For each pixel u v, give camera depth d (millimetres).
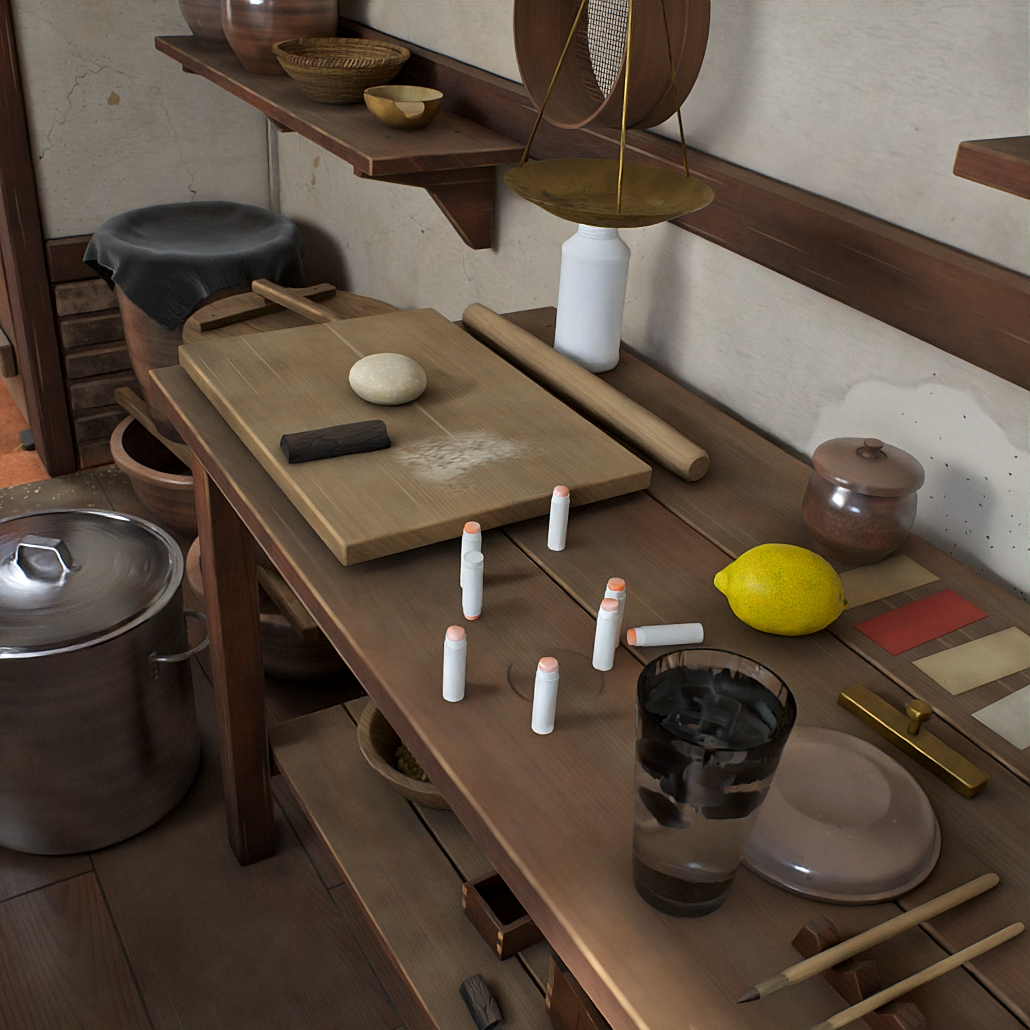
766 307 1264
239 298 1883
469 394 1207
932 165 1035
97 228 2341
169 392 1250
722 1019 622
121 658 1496
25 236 2261
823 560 914
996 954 670
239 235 2222
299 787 1496
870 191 1103
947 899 687
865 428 1178
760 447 1223
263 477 1102
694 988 638
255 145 2430
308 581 958
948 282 1031
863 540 1000
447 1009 1226
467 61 1693
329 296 1907
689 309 1379
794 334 1236
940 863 729
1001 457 1041
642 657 897
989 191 990
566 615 938
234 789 1549
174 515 2281
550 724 810
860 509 989
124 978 1458
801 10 1125
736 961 656
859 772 757
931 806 748
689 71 1168
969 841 747
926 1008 635
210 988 1454
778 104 1180
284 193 2467
